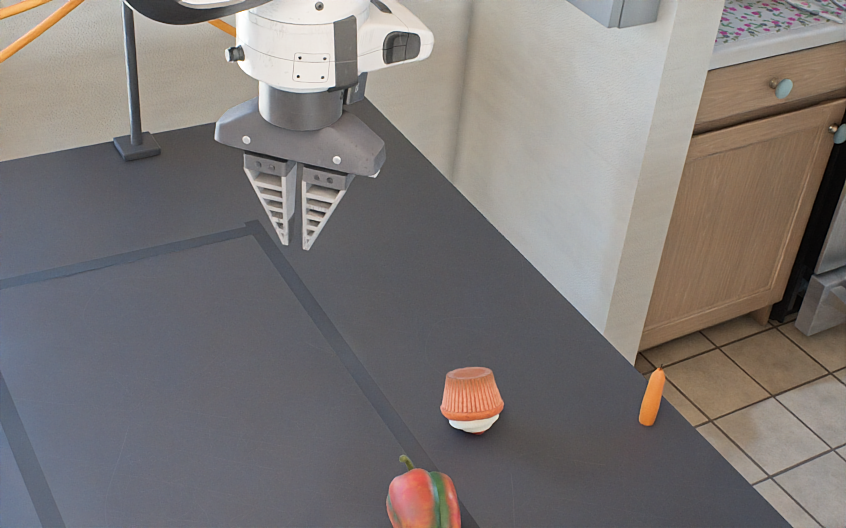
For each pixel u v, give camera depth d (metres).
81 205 1.743
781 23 2.448
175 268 1.638
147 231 1.703
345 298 1.615
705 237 2.695
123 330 1.522
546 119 2.529
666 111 2.234
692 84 2.229
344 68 0.760
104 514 1.274
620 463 1.402
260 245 1.698
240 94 2.495
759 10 2.494
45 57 2.225
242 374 1.473
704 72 2.227
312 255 1.689
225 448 1.368
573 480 1.373
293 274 1.649
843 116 2.729
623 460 1.406
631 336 2.601
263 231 1.727
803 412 2.851
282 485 1.329
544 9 2.438
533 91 2.546
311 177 0.834
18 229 1.681
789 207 2.804
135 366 1.469
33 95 2.256
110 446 1.356
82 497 1.291
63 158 1.843
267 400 1.439
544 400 1.480
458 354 1.539
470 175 2.872
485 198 2.836
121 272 1.620
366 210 1.795
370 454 1.380
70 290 1.580
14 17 2.151
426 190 1.855
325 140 0.807
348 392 1.463
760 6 2.512
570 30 2.378
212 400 1.431
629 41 2.226
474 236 1.762
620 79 2.277
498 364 1.529
